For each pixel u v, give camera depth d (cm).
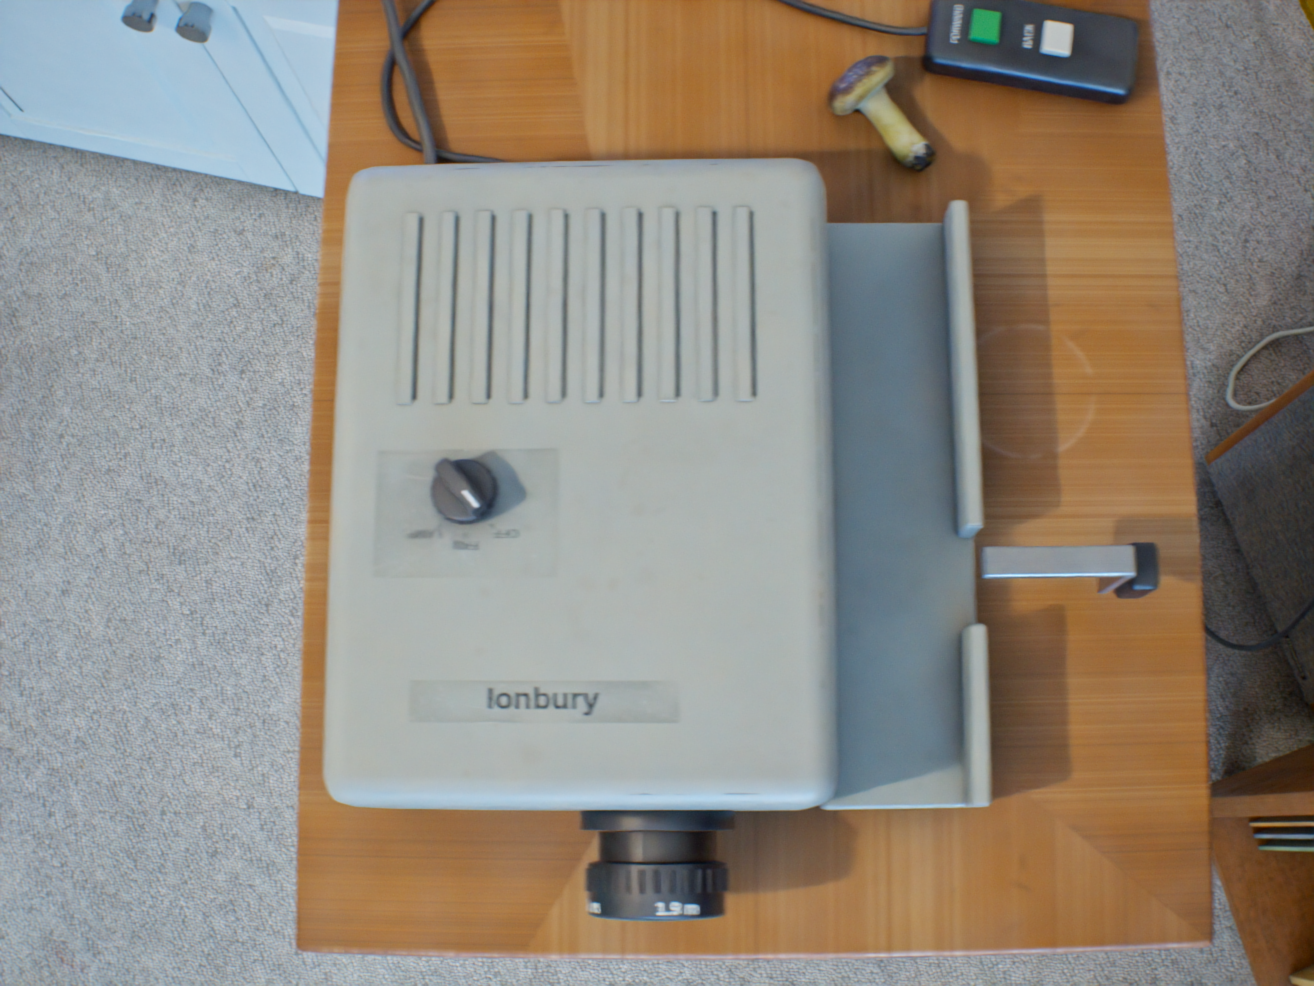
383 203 65.4
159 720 164.2
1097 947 68.3
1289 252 169.9
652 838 62.2
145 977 158.8
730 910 69.3
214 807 162.2
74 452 170.5
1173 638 70.9
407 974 158.1
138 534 168.4
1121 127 76.0
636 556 62.0
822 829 69.9
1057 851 69.2
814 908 69.2
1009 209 75.3
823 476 62.7
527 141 76.9
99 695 165.0
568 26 78.1
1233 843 148.9
